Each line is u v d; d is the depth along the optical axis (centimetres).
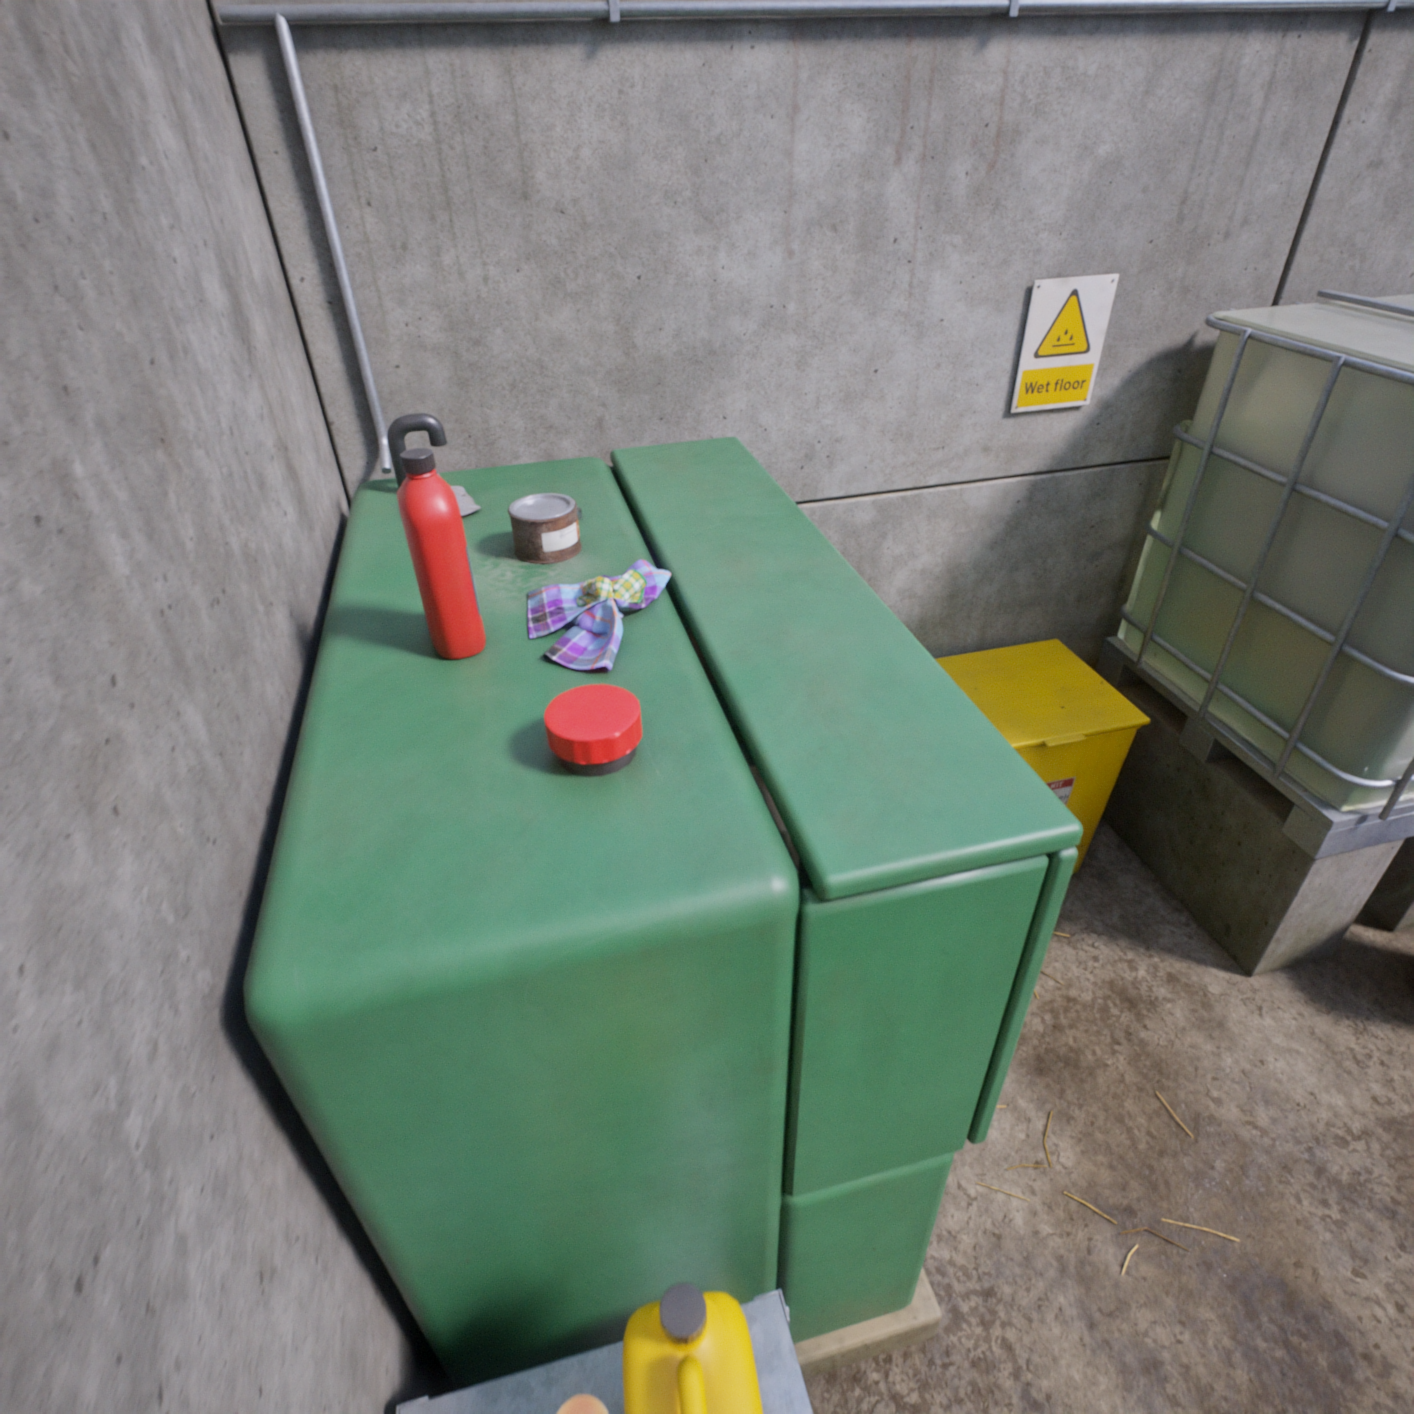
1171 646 211.0
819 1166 104.9
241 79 130.3
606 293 159.6
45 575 57.5
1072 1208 164.7
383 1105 77.0
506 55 136.5
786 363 175.4
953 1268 156.8
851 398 183.0
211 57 123.3
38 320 62.2
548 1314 109.5
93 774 59.3
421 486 95.9
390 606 118.2
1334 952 211.3
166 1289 57.7
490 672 103.9
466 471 160.9
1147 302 187.4
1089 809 218.1
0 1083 45.1
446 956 70.5
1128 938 216.4
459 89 137.4
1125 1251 158.4
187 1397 58.0
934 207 165.4
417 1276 95.8
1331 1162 170.4
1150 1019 197.5
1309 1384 141.5
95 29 82.0
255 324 122.8
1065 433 200.9
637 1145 91.7
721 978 78.8
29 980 48.9
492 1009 73.3
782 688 99.5
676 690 99.7
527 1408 96.6
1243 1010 198.8
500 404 166.1
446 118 139.1
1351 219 188.2
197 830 74.7
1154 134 167.9
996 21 150.5
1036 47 154.3
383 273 149.1
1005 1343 147.2
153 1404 54.0
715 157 151.6
